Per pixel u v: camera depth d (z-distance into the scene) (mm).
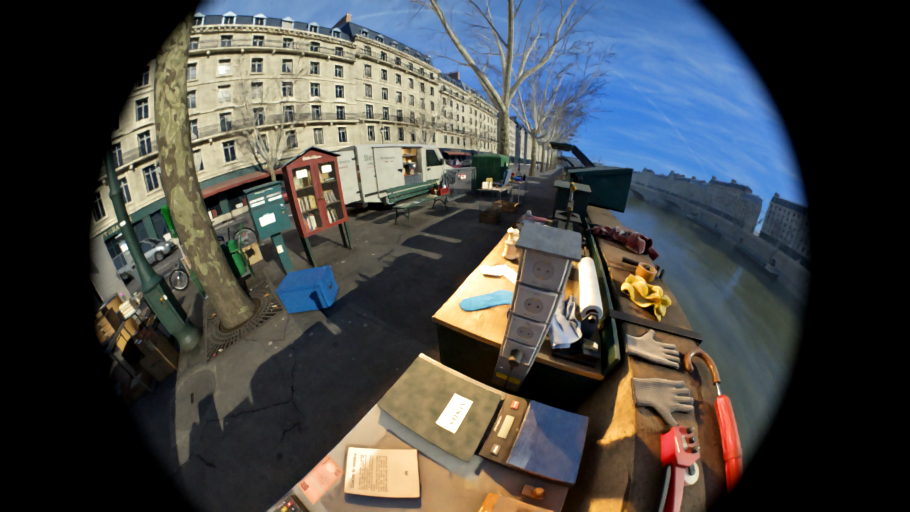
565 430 320
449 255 2812
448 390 475
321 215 2437
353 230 4002
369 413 417
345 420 890
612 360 385
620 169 1604
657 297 480
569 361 479
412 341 1505
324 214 2476
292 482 456
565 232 331
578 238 312
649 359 330
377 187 4783
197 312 1441
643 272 636
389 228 3966
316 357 1287
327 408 938
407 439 363
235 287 1451
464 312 699
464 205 5545
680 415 181
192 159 751
